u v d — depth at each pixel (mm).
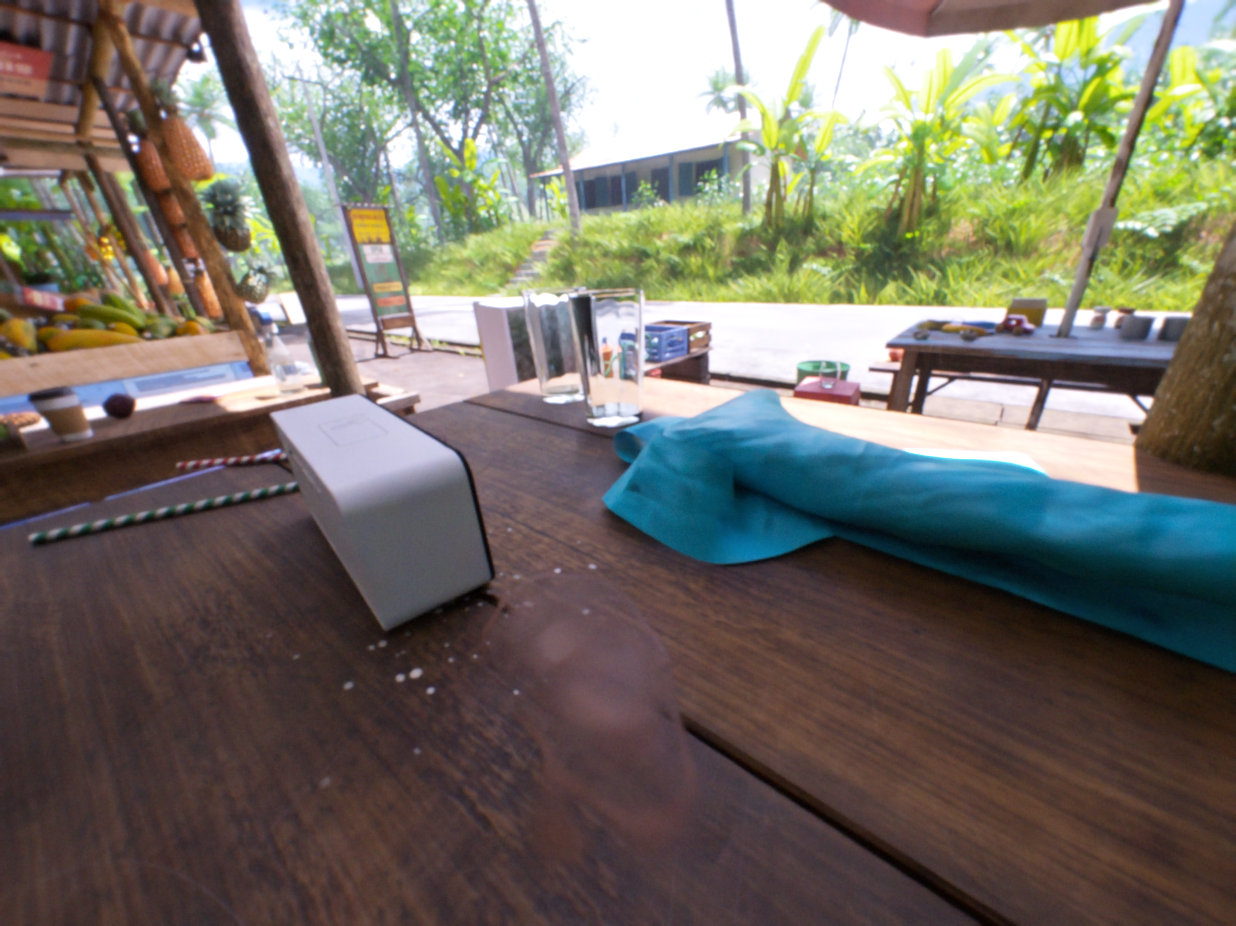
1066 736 144
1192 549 152
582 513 284
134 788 142
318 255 1115
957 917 107
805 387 2184
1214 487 278
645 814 129
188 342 2098
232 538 275
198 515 304
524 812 131
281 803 136
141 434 1016
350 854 124
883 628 188
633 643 186
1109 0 1844
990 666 169
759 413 280
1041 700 156
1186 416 301
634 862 119
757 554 234
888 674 168
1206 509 159
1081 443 346
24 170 5428
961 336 1605
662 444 258
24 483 927
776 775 138
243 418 1150
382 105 22911
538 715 159
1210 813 123
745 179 12361
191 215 2066
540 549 250
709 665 175
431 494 185
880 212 9848
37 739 159
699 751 145
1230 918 104
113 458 1015
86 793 142
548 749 147
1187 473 296
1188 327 302
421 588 194
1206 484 282
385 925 110
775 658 176
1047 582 203
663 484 247
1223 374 282
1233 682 158
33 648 199
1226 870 112
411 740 153
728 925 107
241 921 112
